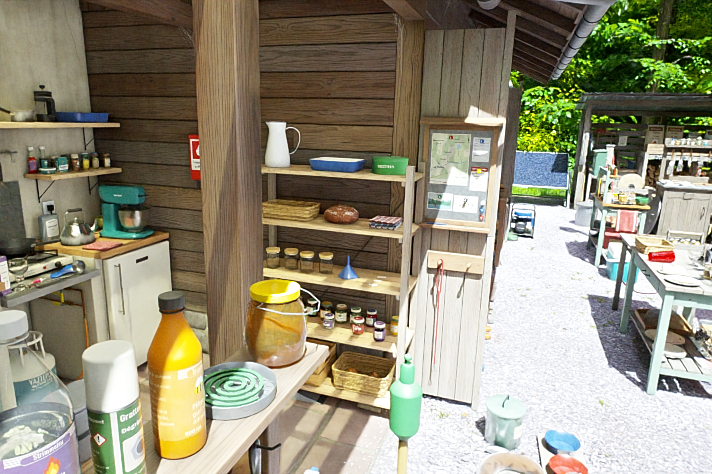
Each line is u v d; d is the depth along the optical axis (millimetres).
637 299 4941
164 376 584
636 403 3105
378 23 2667
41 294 2585
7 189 2962
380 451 2593
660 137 9620
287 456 2524
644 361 3640
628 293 4028
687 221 7285
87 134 3468
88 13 3307
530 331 4104
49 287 2625
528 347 3835
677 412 2997
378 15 2658
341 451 2572
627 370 3502
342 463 2482
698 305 2990
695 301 2991
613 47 23614
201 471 595
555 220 8842
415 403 1036
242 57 1004
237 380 770
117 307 3071
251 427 682
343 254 3039
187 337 597
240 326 1119
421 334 2982
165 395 590
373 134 2810
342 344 3183
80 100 3386
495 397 2712
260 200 1133
